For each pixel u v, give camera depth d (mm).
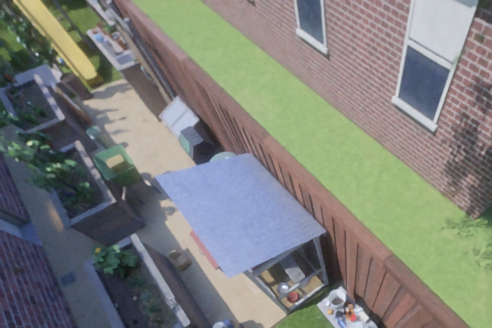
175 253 3803
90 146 4662
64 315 3430
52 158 3513
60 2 6821
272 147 2107
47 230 4077
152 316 2883
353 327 2633
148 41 3492
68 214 3521
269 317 3500
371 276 2237
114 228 3805
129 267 3204
